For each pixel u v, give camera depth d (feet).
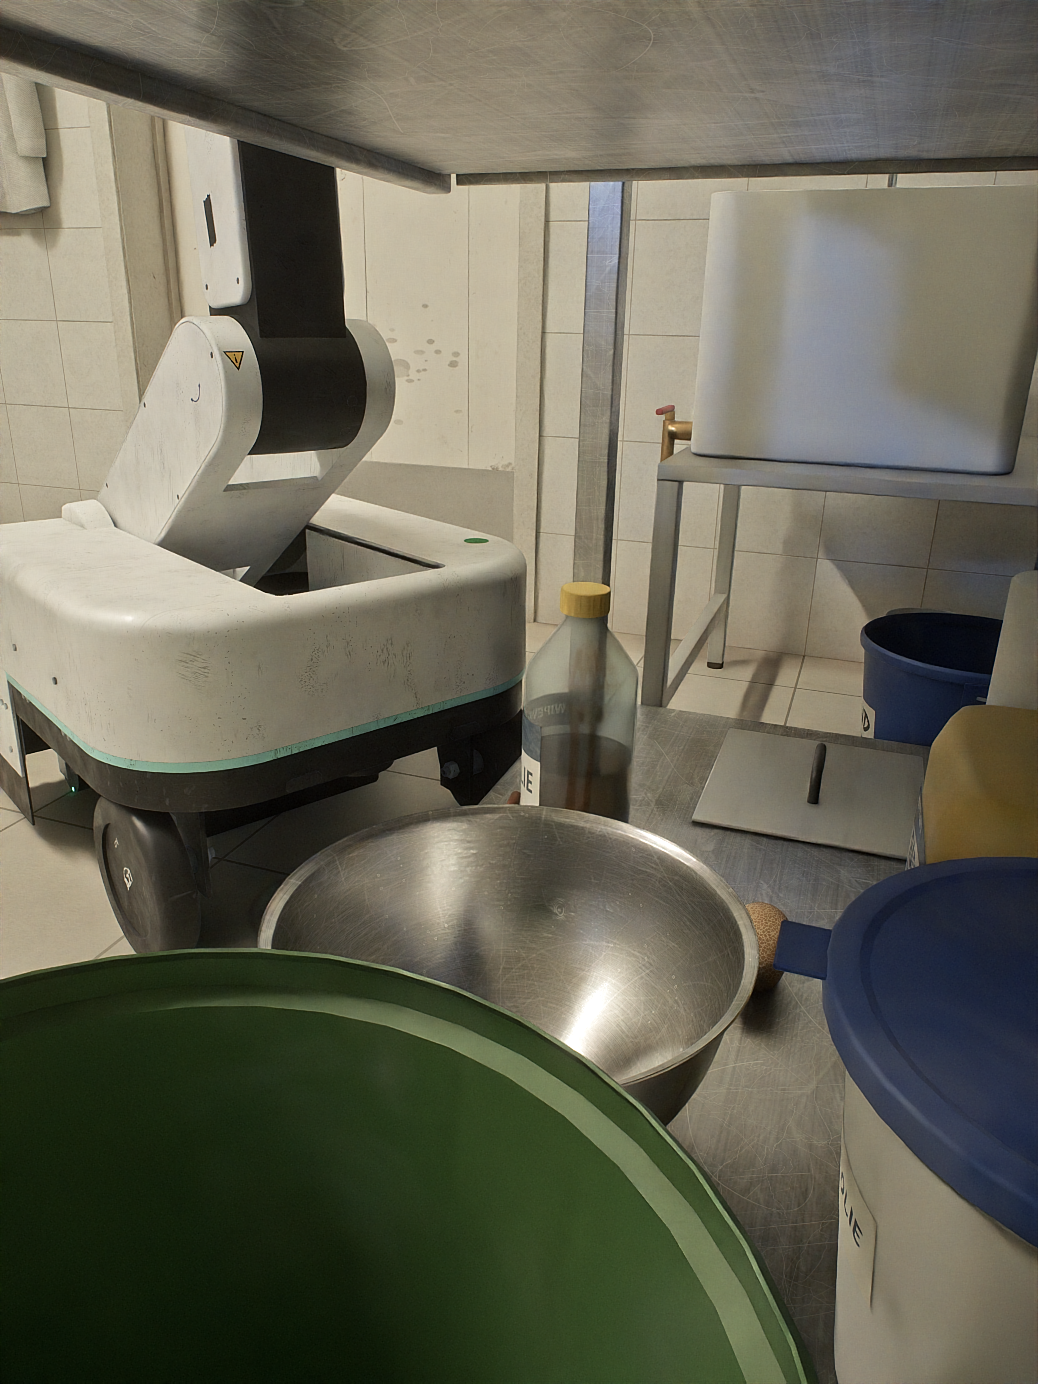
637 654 6.412
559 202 6.063
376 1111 0.952
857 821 2.886
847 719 5.420
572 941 2.073
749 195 3.768
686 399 6.182
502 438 7.214
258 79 1.348
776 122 1.564
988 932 1.271
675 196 5.825
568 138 1.737
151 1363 1.036
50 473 8.153
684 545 6.491
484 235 6.781
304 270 3.084
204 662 2.804
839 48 1.140
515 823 2.088
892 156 1.853
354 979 0.945
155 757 2.887
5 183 7.249
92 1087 0.940
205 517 3.548
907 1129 0.980
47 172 7.240
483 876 2.104
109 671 2.828
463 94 1.413
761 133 1.656
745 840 2.800
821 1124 1.809
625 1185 0.769
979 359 3.680
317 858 1.886
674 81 1.312
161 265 7.574
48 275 7.529
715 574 5.970
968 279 3.609
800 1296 1.488
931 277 3.648
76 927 3.453
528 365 6.422
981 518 5.817
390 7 1.023
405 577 3.219
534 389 6.460
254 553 4.088
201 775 2.928
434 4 1.010
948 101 1.395
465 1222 0.930
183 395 3.174
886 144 1.732
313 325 3.143
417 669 3.283
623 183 3.104
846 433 3.924
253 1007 0.948
